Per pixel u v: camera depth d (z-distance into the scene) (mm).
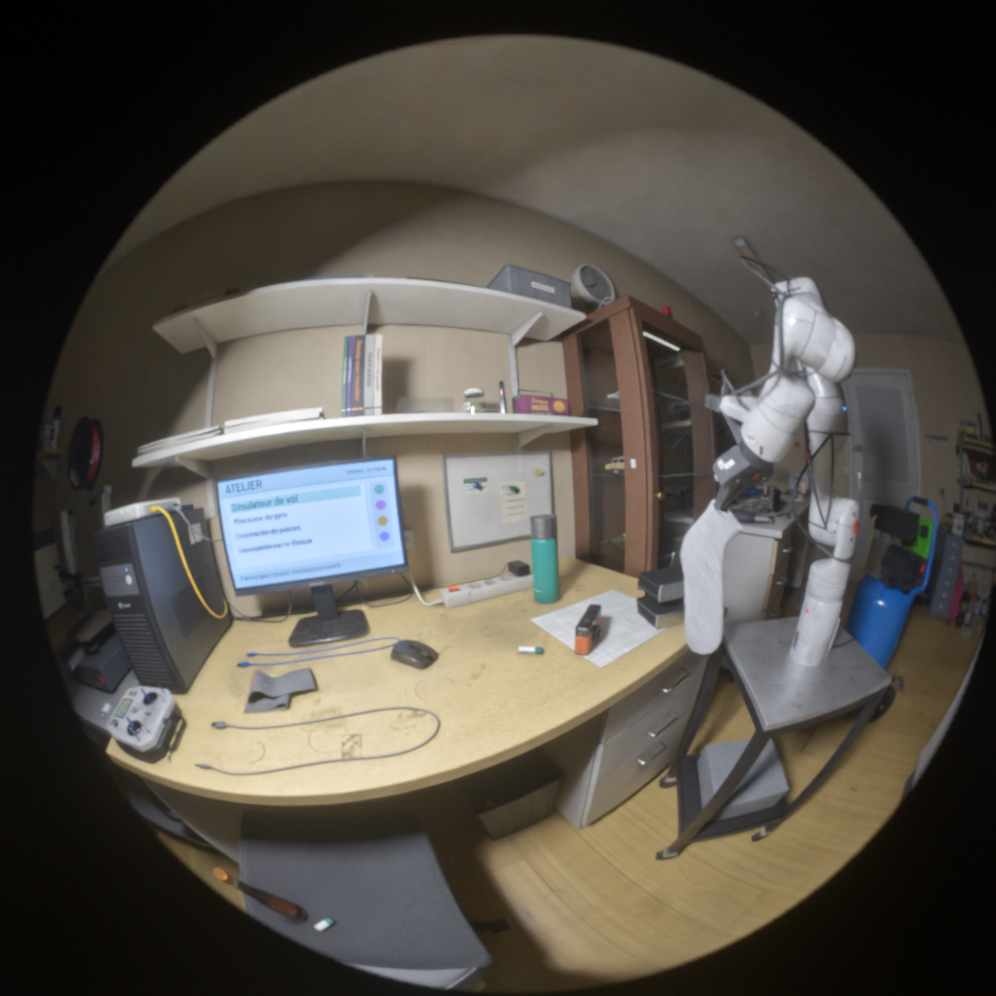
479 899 315
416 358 881
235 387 598
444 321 858
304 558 625
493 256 946
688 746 634
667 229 1005
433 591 939
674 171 542
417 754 316
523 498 1117
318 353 723
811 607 361
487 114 333
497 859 484
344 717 369
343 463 654
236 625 601
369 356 638
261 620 651
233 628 581
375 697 432
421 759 307
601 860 442
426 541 970
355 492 677
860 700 197
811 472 283
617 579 938
